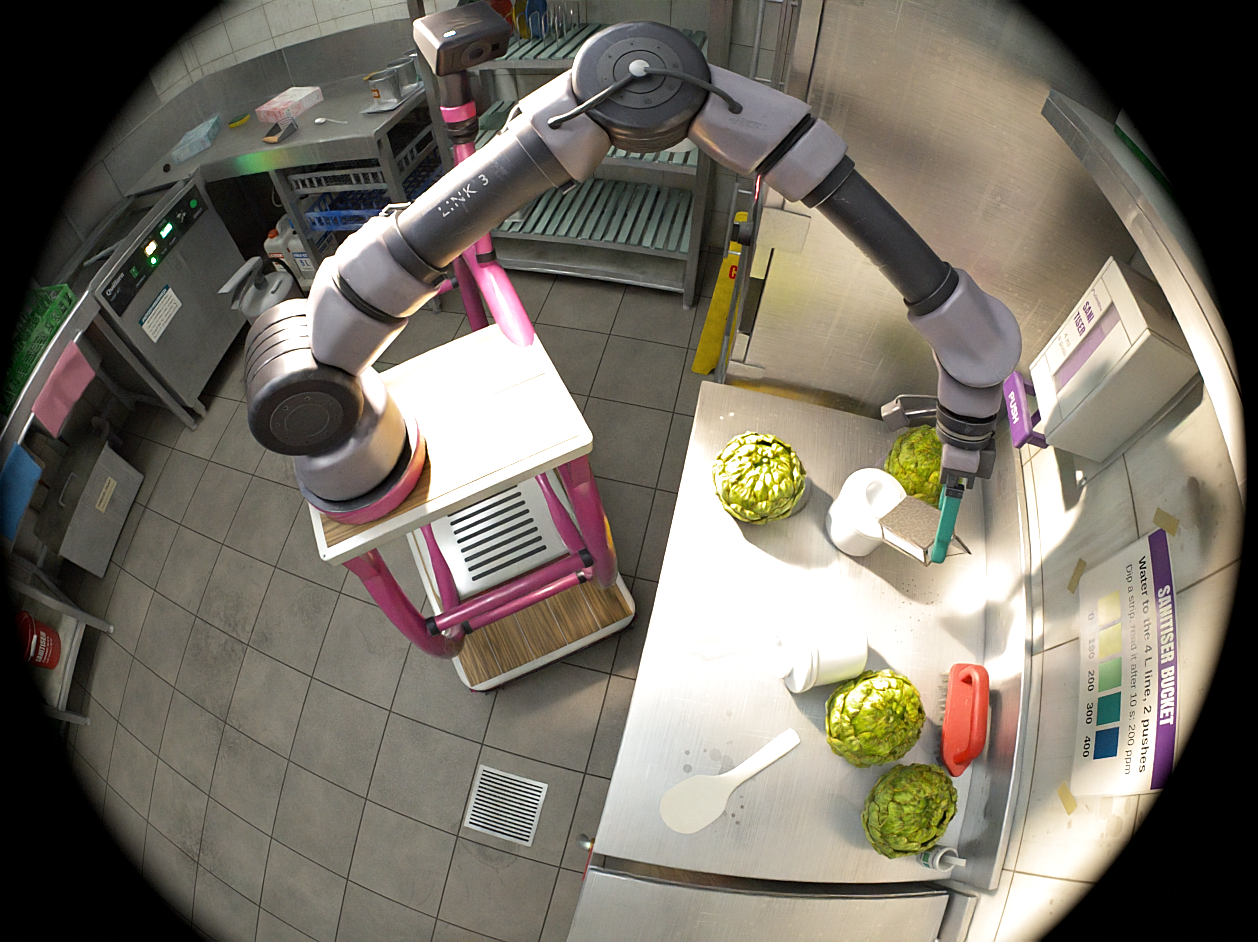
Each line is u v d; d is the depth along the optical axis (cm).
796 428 83.9
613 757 139.5
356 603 159.2
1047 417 50.4
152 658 144.8
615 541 169.2
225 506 174.4
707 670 67.4
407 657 151.9
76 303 110.0
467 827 128.8
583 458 74.6
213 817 120.6
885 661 66.9
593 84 34.5
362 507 60.2
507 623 138.2
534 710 145.6
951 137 41.8
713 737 63.4
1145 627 35.8
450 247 43.4
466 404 71.3
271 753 134.4
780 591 72.1
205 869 110.3
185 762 128.4
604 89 34.6
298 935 104.7
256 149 139.7
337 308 42.6
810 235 60.2
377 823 127.4
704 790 59.9
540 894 119.8
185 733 133.5
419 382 73.2
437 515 65.7
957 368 43.3
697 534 76.1
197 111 171.3
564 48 129.4
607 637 142.2
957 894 47.5
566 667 151.5
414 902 116.1
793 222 58.8
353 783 132.7
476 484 66.1
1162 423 38.0
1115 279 36.6
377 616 157.5
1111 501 46.6
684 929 49.9
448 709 145.1
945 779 50.9
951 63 34.3
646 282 205.9
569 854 126.0
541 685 149.0
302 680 146.6
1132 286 34.7
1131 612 38.8
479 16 46.6
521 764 138.3
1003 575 66.9
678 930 49.9
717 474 72.6
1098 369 40.4
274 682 145.6
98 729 127.4
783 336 77.2
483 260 78.4
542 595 120.6
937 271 40.3
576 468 76.0
